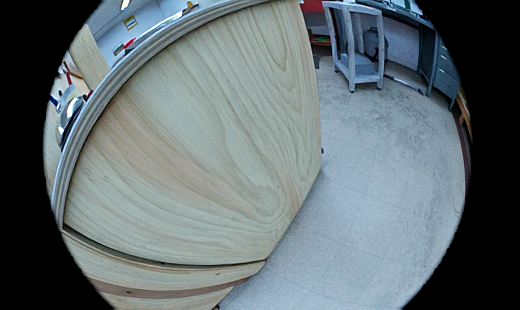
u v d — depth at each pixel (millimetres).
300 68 356
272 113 319
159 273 170
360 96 1132
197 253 261
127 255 128
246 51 211
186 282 234
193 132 192
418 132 734
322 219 749
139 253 148
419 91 878
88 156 82
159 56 120
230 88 215
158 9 2337
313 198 836
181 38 129
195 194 223
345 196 772
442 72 413
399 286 258
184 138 183
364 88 1169
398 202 600
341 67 1222
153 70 122
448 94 473
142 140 138
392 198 634
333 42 1133
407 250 392
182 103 166
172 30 107
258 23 203
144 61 101
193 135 193
